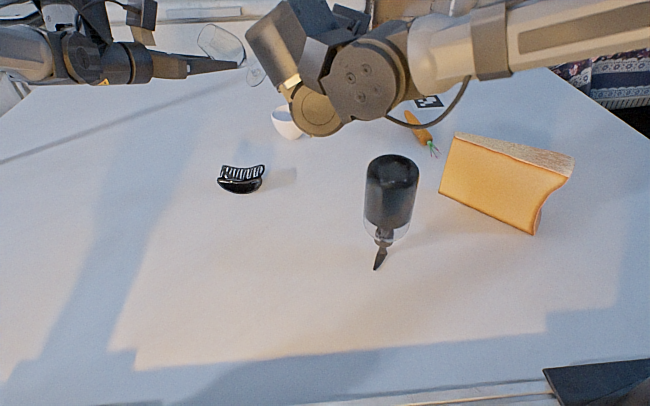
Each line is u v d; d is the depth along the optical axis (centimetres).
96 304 52.5
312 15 29.0
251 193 70.4
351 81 27.0
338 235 61.4
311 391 42.7
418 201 67.3
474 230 61.3
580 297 51.1
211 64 60.5
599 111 90.6
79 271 57.2
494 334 47.3
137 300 52.8
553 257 56.5
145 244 61.1
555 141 81.0
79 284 55.3
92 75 43.8
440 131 85.7
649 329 47.2
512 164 55.8
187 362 45.7
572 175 71.7
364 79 26.2
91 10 45.8
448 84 24.8
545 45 19.9
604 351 45.2
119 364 45.8
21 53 34.7
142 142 85.8
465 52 22.4
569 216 63.2
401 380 43.3
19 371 45.5
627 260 55.7
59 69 39.2
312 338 47.6
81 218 66.5
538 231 60.7
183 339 48.0
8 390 43.8
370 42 25.3
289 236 61.5
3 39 32.8
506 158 56.0
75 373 45.1
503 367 44.1
